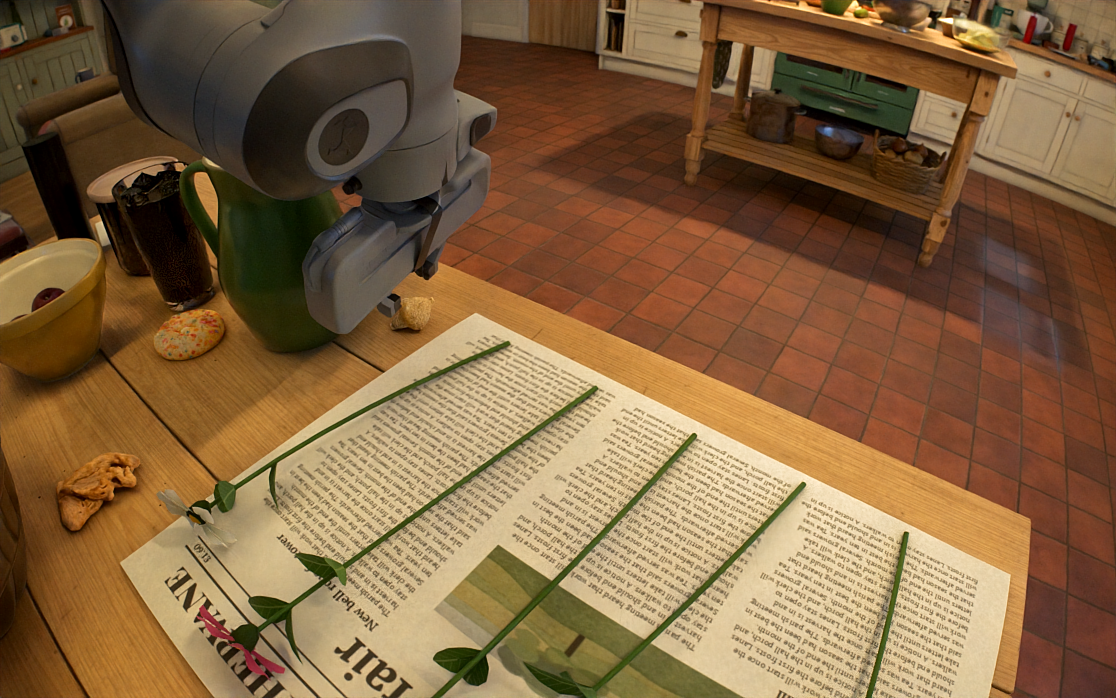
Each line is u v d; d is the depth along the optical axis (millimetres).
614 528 407
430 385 512
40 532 359
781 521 415
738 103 2903
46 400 468
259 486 414
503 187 2634
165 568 351
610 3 4323
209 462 433
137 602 332
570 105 3706
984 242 2560
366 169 375
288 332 514
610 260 2166
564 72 4452
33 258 509
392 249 452
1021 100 3000
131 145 1954
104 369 508
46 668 282
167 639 316
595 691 294
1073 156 2964
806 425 499
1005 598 358
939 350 1847
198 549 367
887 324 1947
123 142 1920
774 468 457
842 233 2474
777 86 3853
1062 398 1678
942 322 1981
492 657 330
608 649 338
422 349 549
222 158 273
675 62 4211
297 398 496
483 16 5539
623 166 2893
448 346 554
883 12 1880
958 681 313
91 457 422
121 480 391
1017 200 3102
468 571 375
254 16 264
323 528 392
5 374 491
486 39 5566
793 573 381
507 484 432
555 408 497
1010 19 2969
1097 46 2771
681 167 2930
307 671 311
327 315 428
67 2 2969
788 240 2379
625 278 2075
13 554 288
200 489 411
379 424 473
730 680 322
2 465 293
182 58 257
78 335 474
